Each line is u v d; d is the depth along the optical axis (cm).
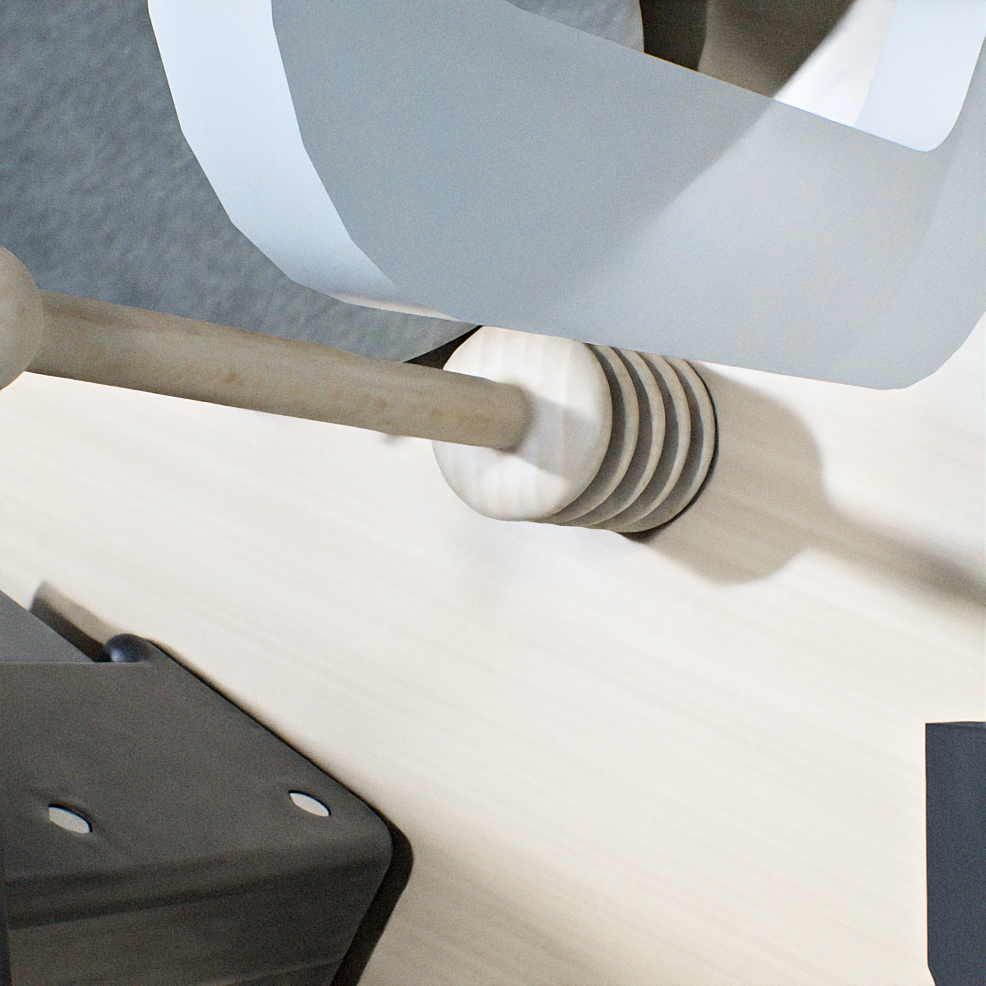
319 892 29.0
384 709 31.0
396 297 15.4
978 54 21.3
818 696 28.2
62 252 28.3
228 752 30.2
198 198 28.1
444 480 30.7
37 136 27.3
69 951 25.5
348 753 31.2
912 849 27.6
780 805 28.4
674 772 29.1
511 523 30.3
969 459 27.5
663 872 29.1
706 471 28.9
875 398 28.1
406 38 14.9
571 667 29.8
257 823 28.7
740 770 28.7
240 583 32.1
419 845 30.6
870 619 28.0
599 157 16.8
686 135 17.6
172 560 32.7
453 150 15.4
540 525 30.1
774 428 28.7
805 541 28.4
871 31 28.3
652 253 17.5
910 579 27.8
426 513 30.8
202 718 30.9
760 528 28.7
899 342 21.0
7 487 34.0
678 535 29.2
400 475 31.0
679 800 29.0
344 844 29.4
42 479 33.8
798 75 28.7
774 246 18.9
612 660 29.5
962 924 10.7
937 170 21.0
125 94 27.2
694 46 29.4
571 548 29.8
